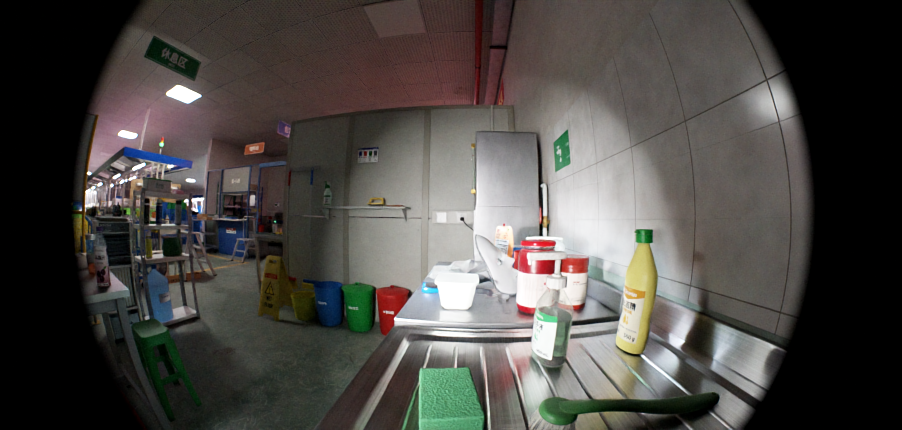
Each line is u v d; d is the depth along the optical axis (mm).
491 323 491
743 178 188
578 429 177
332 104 4252
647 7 318
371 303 2097
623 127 530
